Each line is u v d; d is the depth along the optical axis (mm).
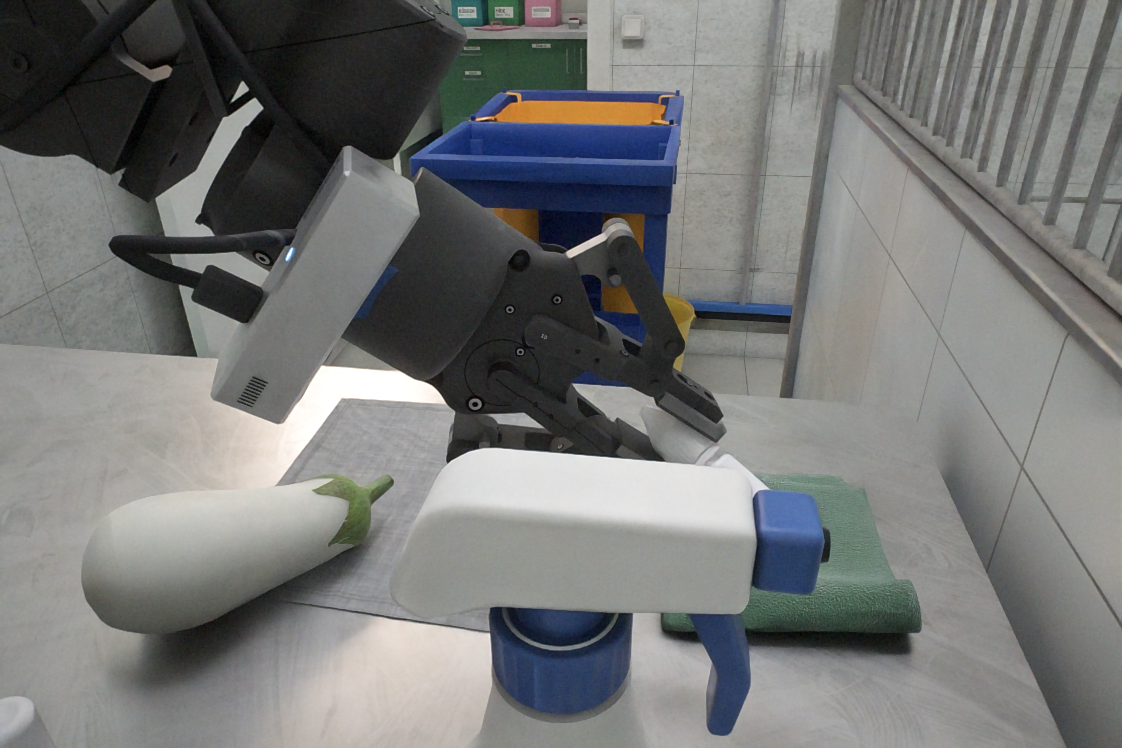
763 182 2482
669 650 419
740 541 145
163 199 1812
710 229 2583
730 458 342
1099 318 438
